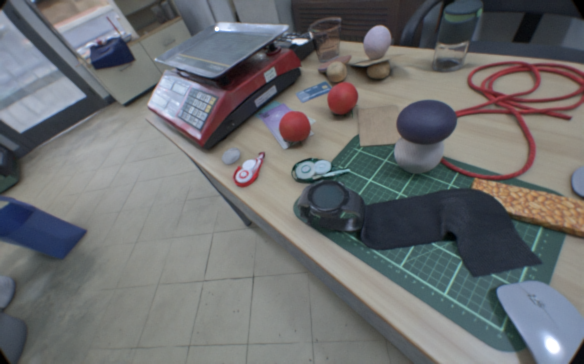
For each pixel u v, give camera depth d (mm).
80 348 1090
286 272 1066
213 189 1526
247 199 419
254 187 432
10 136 2512
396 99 485
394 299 268
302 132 431
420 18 830
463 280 260
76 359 1063
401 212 326
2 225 1444
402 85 509
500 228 280
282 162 455
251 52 490
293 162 447
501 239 274
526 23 920
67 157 2359
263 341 917
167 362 959
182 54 650
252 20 1451
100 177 1969
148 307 1129
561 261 251
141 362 984
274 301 1000
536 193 285
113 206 1682
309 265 607
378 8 982
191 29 3124
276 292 1022
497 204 285
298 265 1072
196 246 1281
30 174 2328
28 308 1309
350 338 853
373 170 385
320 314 926
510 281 250
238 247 1211
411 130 289
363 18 1055
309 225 345
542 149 336
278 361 865
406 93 489
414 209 323
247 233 1250
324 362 829
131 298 1183
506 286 240
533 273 249
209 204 1452
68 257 1478
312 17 1237
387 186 360
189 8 2791
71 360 1065
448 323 243
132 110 2690
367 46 527
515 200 286
